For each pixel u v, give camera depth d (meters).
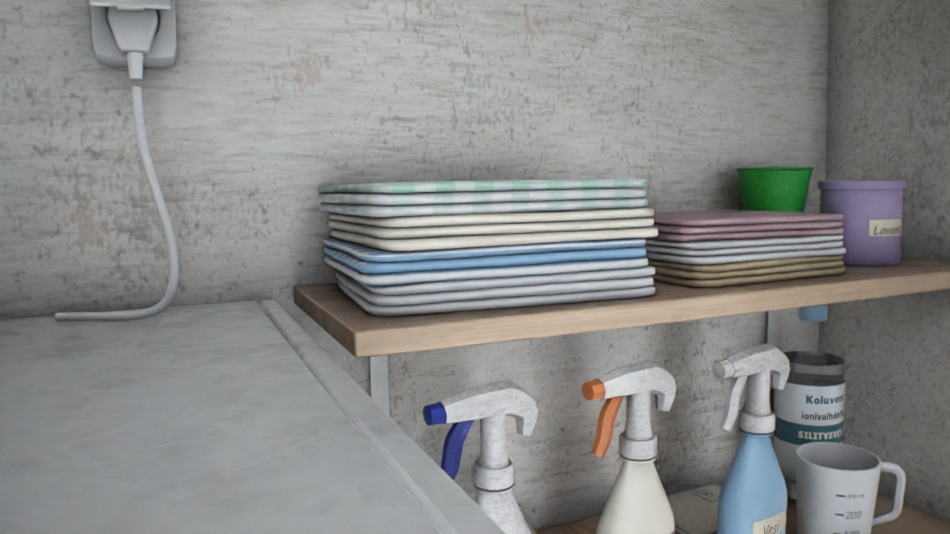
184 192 0.619
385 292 0.483
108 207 0.596
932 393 0.798
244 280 0.647
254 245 0.647
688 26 0.810
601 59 0.769
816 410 0.819
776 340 0.906
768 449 0.666
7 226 0.567
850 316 0.897
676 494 0.844
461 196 0.489
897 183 0.710
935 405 0.795
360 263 0.485
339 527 0.207
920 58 0.785
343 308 0.530
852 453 0.755
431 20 0.691
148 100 0.600
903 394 0.832
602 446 0.589
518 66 0.732
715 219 0.603
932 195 0.784
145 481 0.241
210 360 0.415
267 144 0.642
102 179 0.592
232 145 0.631
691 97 0.822
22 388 0.358
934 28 0.766
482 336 0.480
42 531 0.204
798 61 0.882
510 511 0.561
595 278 0.537
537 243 0.522
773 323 0.901
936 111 0.772
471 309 0.508
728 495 0.659
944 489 0.788
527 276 0.519
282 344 0.456
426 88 0.696
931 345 0.796
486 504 0.553
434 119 0.702
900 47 0.807
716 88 0.835
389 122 0.685
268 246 0.652
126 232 0.604
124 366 0.403
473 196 0.493
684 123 0.822
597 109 0.774
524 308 0.516
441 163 0.710
